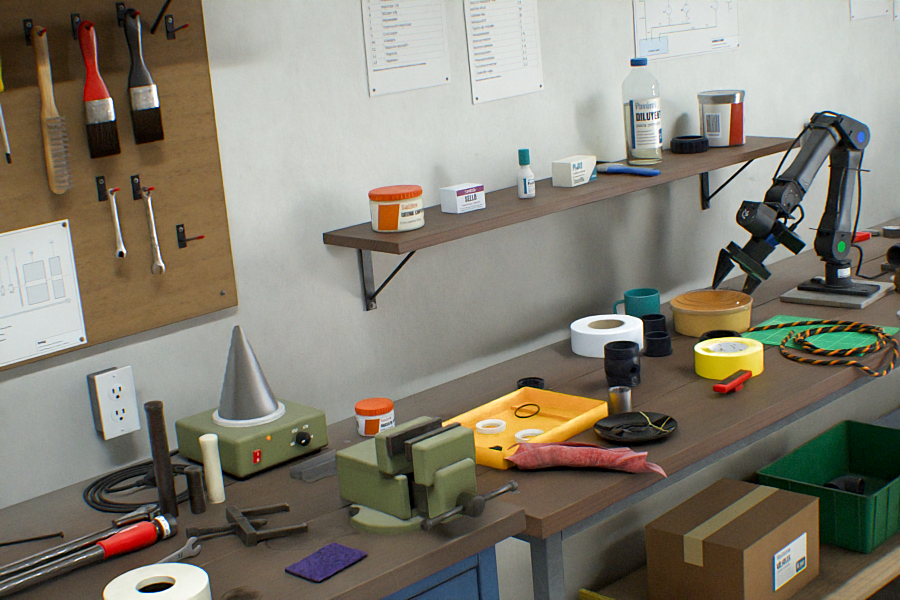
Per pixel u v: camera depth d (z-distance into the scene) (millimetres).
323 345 2649
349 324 2688
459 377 2918
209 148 2389
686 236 3407
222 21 2393
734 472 3695
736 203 3539
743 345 2793
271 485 2226
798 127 3699
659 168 3025
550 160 3027
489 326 2961
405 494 1990
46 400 2250
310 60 2538
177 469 2312
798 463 3624
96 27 2205
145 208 2281
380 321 2743
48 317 2214
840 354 2806
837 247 3210
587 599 3184
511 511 2045
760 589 3030
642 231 3283
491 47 2853
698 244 3447
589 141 3109
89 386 2292
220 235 2429
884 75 3988
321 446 2351
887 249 3701
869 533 3301
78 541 1986
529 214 2678
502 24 2867
